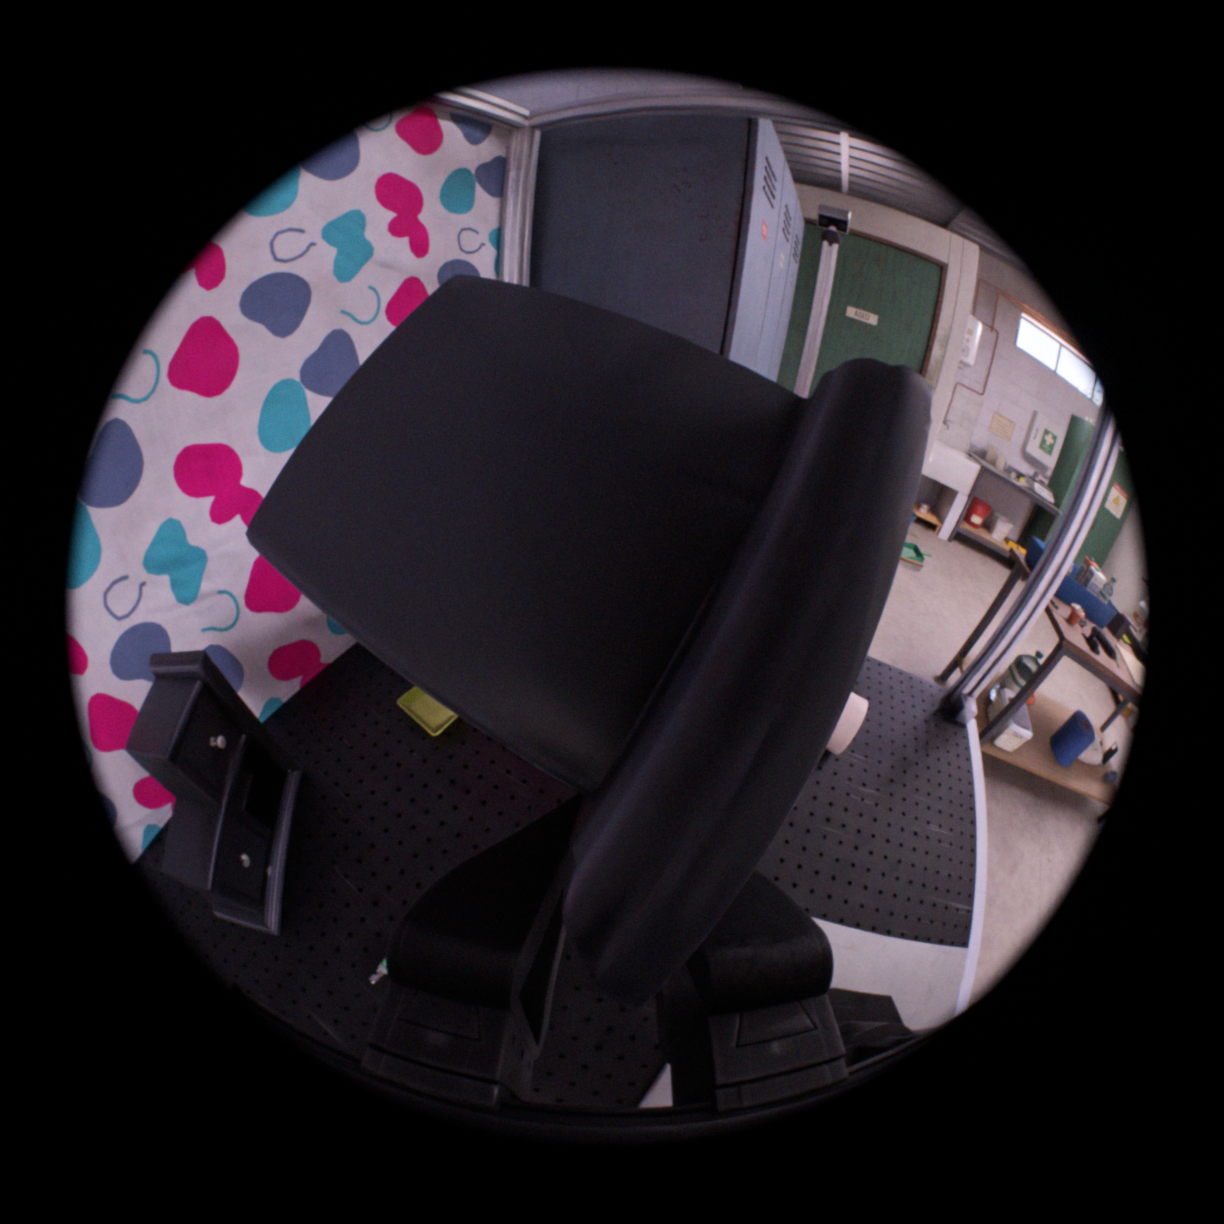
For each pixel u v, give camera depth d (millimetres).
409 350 75
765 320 840
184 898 221
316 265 284
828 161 1481
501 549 66
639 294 646
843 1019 220
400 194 305
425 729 500
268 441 353
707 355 73
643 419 70
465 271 482
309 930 270
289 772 394
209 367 238
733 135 353
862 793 460
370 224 305
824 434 52
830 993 249
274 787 373
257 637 425
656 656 63
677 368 73
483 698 63
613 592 65
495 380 73
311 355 351
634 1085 198
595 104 281
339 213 258
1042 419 2087
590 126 420
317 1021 187
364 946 277
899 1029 157
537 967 65
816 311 384
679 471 69
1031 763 1045
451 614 65
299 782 401
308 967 235
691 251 551
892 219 1095
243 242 181
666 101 248
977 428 2691
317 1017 191
